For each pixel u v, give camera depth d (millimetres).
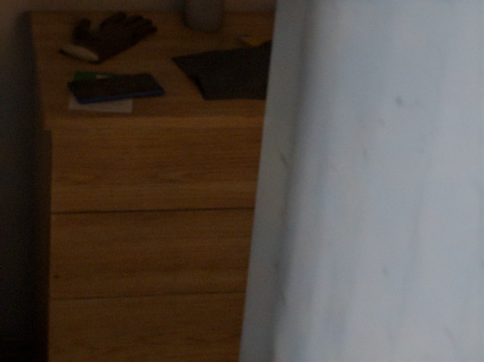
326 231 1087
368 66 963
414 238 875
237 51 2506
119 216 2432
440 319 848
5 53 2735
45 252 2554
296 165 1162
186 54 2553
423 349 871
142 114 2338
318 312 1121
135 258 2483
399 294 936
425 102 870
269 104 1226
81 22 2594
